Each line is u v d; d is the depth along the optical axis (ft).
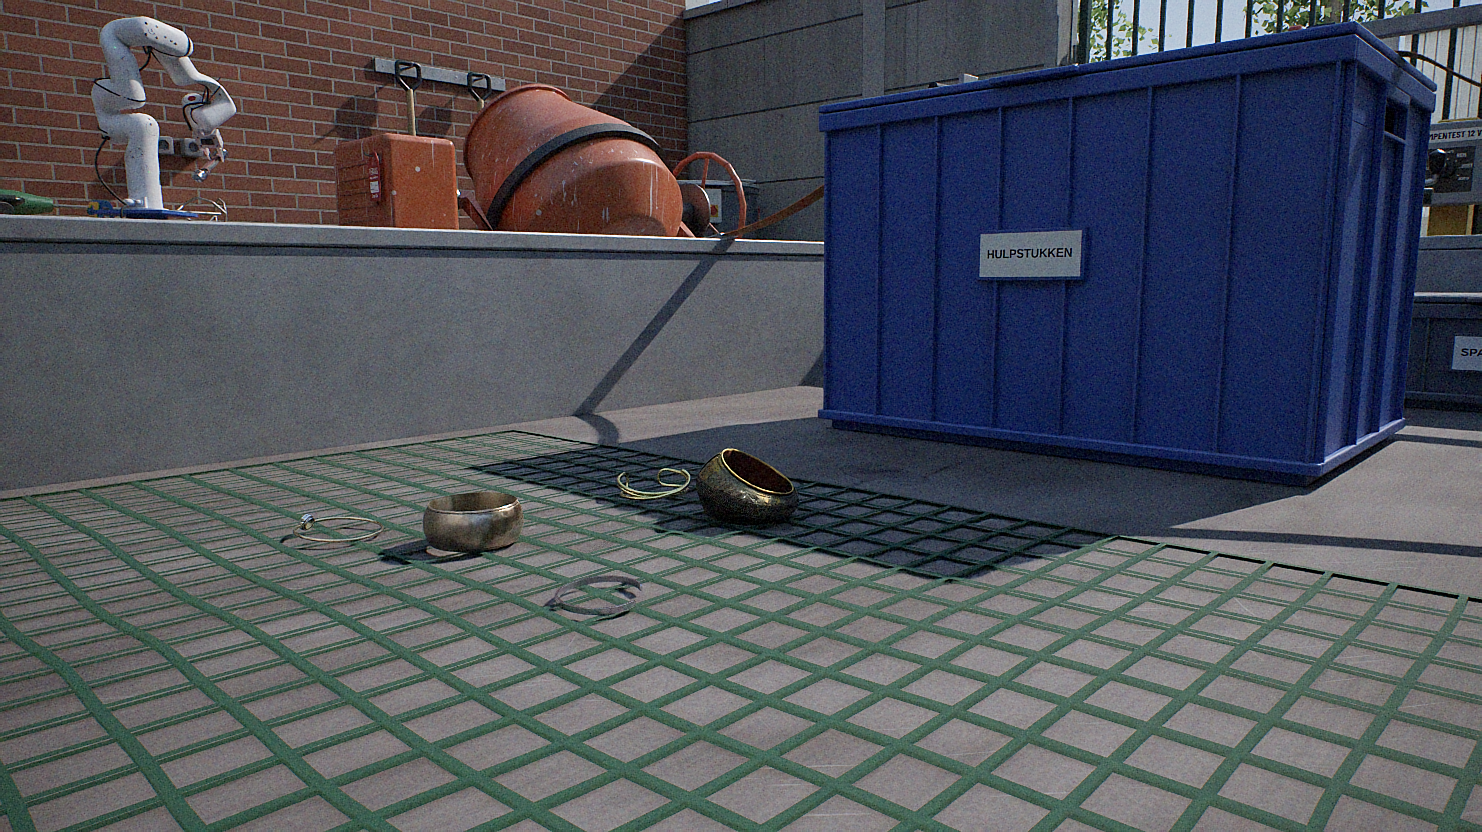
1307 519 2.641
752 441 3.957
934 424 3.878
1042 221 3.503
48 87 11.988
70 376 3.228
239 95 13.569
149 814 1.219
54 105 12.049
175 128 13.035
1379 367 3.531
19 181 11.870
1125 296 3.331
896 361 4.003
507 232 4.369
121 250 3.299
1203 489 3.018
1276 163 2.970
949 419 3.863
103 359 3.292
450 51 15.792
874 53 16.459
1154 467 3.348
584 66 17.718
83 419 3.267
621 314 4.904
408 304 4.070
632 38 18.450
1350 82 2.833
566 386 4.700
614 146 9.058
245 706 1.527
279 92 13.948
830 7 16.971
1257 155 3.003
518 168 8.862
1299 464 2.997
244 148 13.682
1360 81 2.972
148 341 3.384
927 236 3.835
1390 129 3.794
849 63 16.836
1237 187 3.052
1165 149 3.186
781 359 5.830
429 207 8.193
